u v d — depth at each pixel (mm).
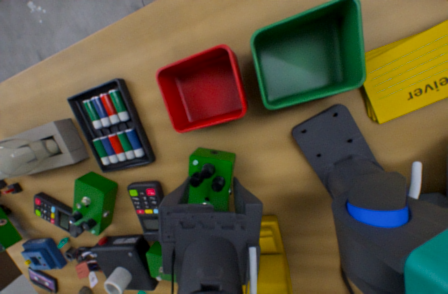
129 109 288
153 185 325
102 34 276
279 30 199
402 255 111
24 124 374
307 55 220
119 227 406
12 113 372
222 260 160
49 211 420
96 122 308
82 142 351
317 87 227
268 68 234
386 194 149
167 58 264
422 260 106
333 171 237
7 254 1708
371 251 128
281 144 265
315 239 301
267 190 293
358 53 175
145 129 311
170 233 204
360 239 134
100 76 299
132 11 1121
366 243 130
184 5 238
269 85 240
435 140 220
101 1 1145
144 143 302
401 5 191
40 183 422
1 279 1643
